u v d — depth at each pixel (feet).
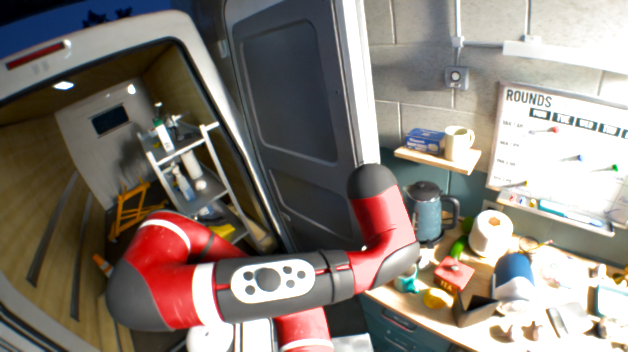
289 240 6.185
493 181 2.748
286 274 0.947
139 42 3.017
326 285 0.981
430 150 2.721
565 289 2.098
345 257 1.075
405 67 2.767
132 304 0.679
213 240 1.378
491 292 2.088
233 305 0.834
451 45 2.306
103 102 8.726
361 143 2.783
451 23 2.168
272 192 5.181
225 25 3.186
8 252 2.105
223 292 0.832
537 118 2.081
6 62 1.406
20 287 2.073
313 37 2.370
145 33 3.066
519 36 1.842
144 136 5.521
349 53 2.237
